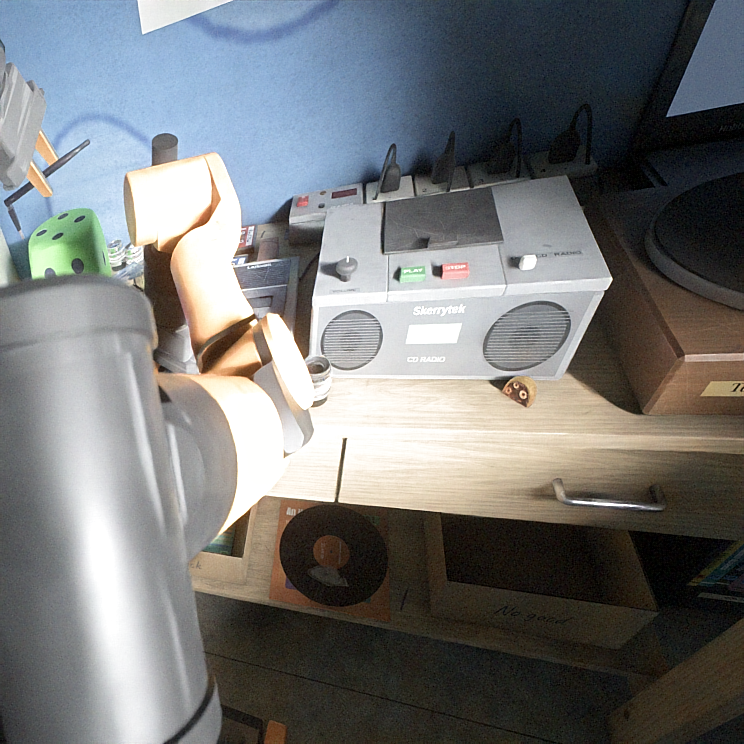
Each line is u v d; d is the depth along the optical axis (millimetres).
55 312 125
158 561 146
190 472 179
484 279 522
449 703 1138
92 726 137
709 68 648
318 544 1263
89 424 132
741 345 432
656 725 884
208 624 1446
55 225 934
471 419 563
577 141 713
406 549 1189
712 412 465
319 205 883
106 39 901
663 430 484
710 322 456
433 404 593
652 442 488
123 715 138
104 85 955
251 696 1283
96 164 1069
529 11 692
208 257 447
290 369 343
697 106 673
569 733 1038
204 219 509
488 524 1159
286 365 342
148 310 154
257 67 848
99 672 136
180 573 157
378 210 678
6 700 150
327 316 608
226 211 466
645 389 488
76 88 977
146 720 141
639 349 503
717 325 452
